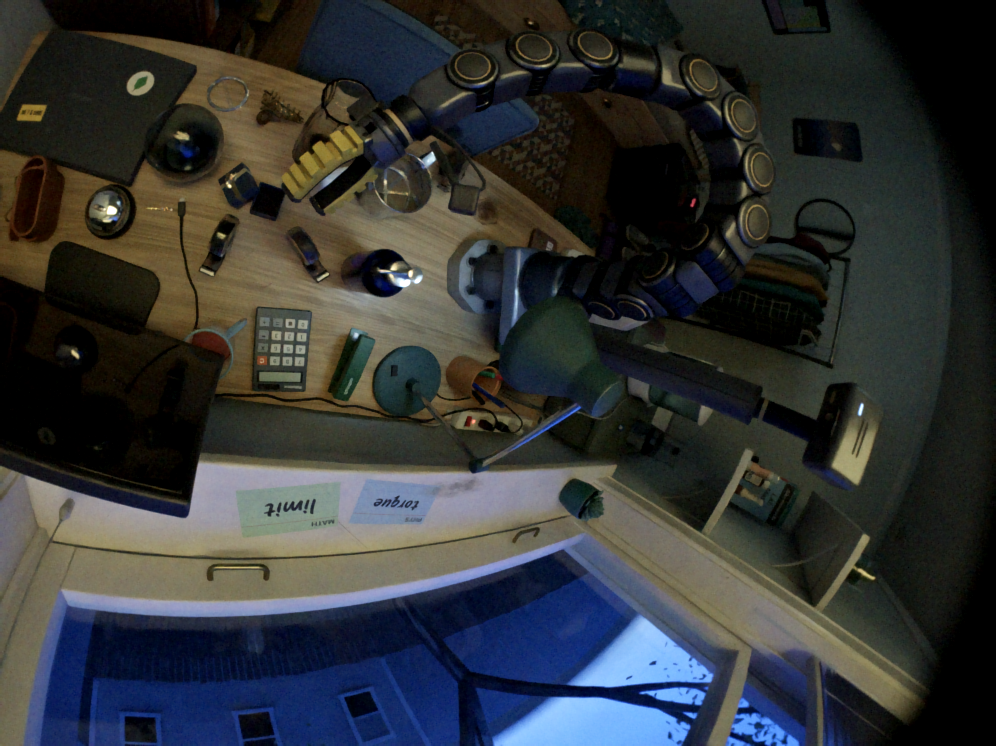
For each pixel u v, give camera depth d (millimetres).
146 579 258
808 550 472
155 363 287
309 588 350
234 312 485
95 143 257
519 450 830
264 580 336
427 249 603
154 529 287
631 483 822
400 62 363
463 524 534
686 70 137
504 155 1344
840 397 152
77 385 184
